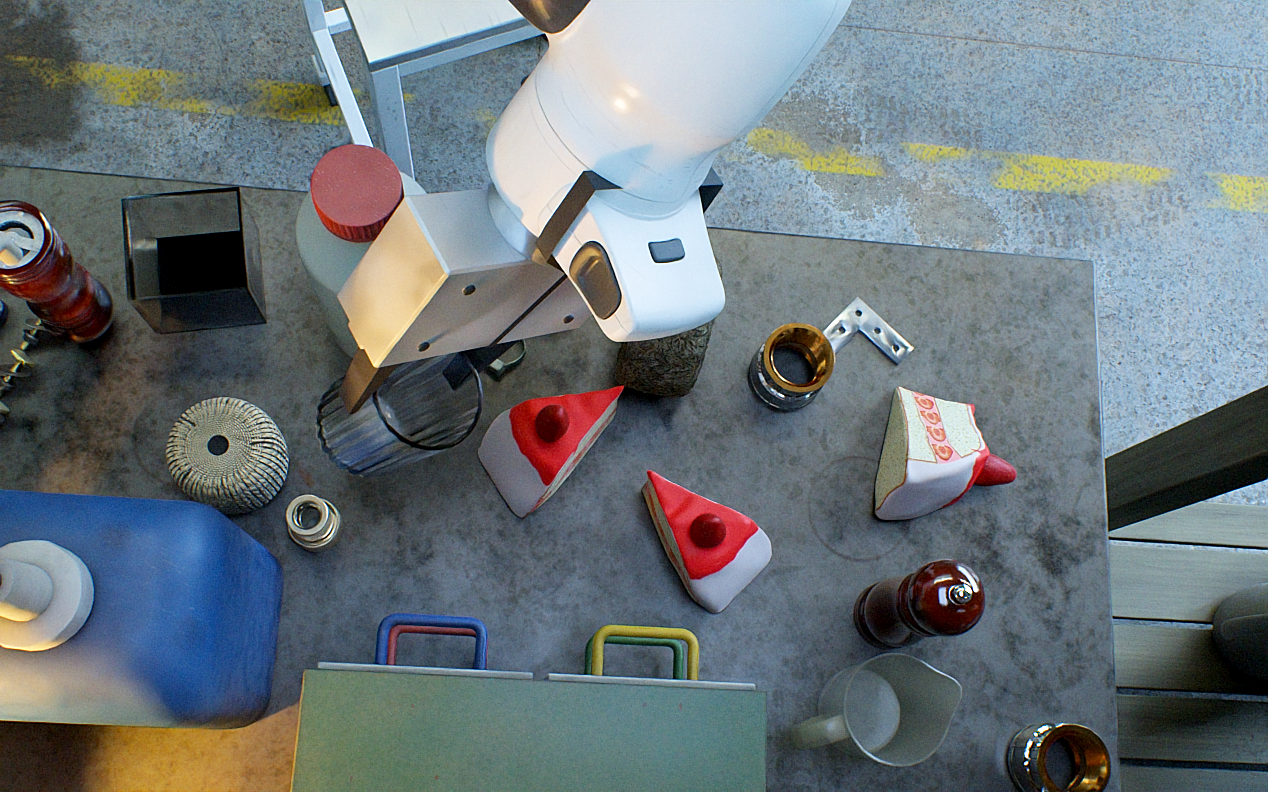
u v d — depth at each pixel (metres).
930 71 2.071
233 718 0.781
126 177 0.955
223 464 0.838
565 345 0.963
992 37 2.101
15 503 0.676
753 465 0.957
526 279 0.597
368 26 1.074
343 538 0.907
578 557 0.924
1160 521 1.669
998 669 0.941
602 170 0.521
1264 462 1.184
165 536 0.675
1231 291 2.037
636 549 0.931
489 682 0.724
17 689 0.650
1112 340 1.991
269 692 0.861
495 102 1.966
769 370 0.923
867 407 0.979
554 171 0.530
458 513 0.922
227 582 0.708
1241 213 2.075
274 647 0.868
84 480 0.896
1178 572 1.654
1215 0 2.173
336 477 0.918
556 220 0.535
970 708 0.931
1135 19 2.144
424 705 0.717
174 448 0.837
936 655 0.938
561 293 0.636
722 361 0.975
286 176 1.895
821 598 0.938
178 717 0.674
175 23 1.935
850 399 0.979
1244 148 2.106
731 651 0.920
